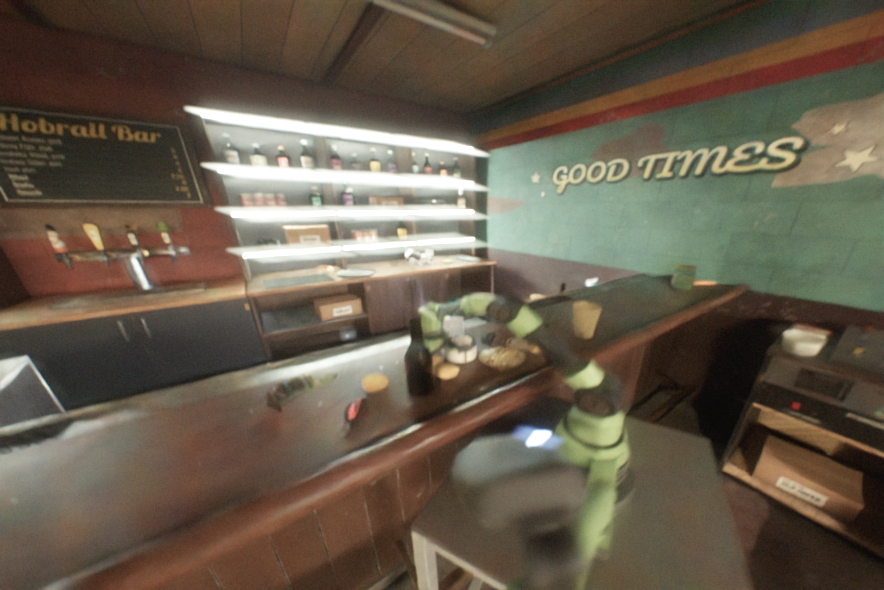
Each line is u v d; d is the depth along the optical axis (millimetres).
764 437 1563
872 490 1270
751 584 1003
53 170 1659
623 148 1892
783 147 1346
